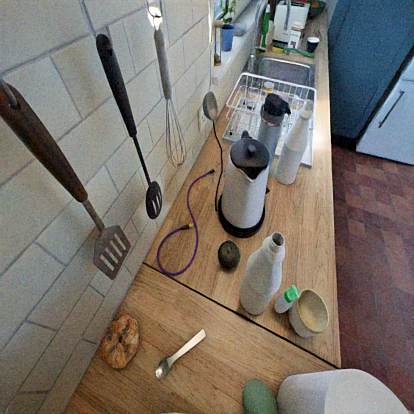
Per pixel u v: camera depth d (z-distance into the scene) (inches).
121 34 13.32
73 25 10.44
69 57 10.56
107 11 12.05
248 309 19.32
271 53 58.08
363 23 64.22
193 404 16.19
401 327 51.92
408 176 81.70
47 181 10.84
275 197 28.22
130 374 17.23
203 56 26.70
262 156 19.56
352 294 56.12
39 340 12.65
